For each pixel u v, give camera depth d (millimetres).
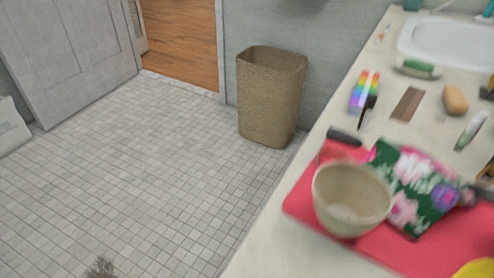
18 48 1589
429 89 717
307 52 1650
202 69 2622
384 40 964
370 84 674
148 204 1464
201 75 2534
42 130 1887
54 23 1748
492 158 471
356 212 411
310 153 522
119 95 2242
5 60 1559
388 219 413
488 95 673
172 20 3617
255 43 1780
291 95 1559
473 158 526
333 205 423
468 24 1101
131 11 2544
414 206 393
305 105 1859
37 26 1663
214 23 3580
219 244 1308
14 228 1338
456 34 1130
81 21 1907
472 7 1193
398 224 394
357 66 805
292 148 1828
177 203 1475
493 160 469
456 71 800
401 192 410
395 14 1194
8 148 1706
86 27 1952
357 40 1483
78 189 1524
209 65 2688
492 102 674
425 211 386
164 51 2896
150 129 1931
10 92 1782
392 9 1249
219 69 2021
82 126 1933
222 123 2007
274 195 446
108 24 2109
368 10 1383
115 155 1730
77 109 2042
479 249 381
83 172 1617
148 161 1700
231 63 1956
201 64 2699
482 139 569
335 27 1499
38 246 1274
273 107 1616
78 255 1248
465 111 602
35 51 1689
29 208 1424
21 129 1747
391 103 661
